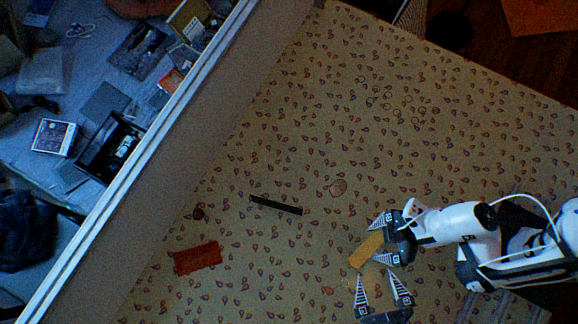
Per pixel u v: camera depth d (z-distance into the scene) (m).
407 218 1.027
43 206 1.892
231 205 1.579
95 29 2.114
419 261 1.505
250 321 1.456
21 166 1.908
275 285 1.490
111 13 2.140
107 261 1.211
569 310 2.185
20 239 1.780
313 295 1.478
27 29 2.123
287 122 1.674
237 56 1.351
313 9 1.830
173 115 1.084
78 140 1.936
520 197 1.566
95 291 1.234
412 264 1.502
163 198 1.365
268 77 1.736
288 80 1.730
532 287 1.435
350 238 1.534
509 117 1.663
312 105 1.694
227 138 1.658
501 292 1.467
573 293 2.210
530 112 1.667
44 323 0.968
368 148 1.636
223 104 1.444
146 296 1.487
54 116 1.975
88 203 1.846
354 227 1.546
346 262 1.509
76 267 0.981
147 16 2.066
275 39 1.604
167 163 1.263
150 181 1.216
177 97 1.099
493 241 0.981
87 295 1.198
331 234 1.540
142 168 1.044
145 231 1.361
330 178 1.603
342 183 1.592
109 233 1.140
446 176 1.596
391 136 1.648
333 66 1.745
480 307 1.454
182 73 2.019
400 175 1.601
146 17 2.069
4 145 1.936
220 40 1.150
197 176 1.557
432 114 1.673
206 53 1.136
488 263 0.924
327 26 1.803
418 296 1.469
